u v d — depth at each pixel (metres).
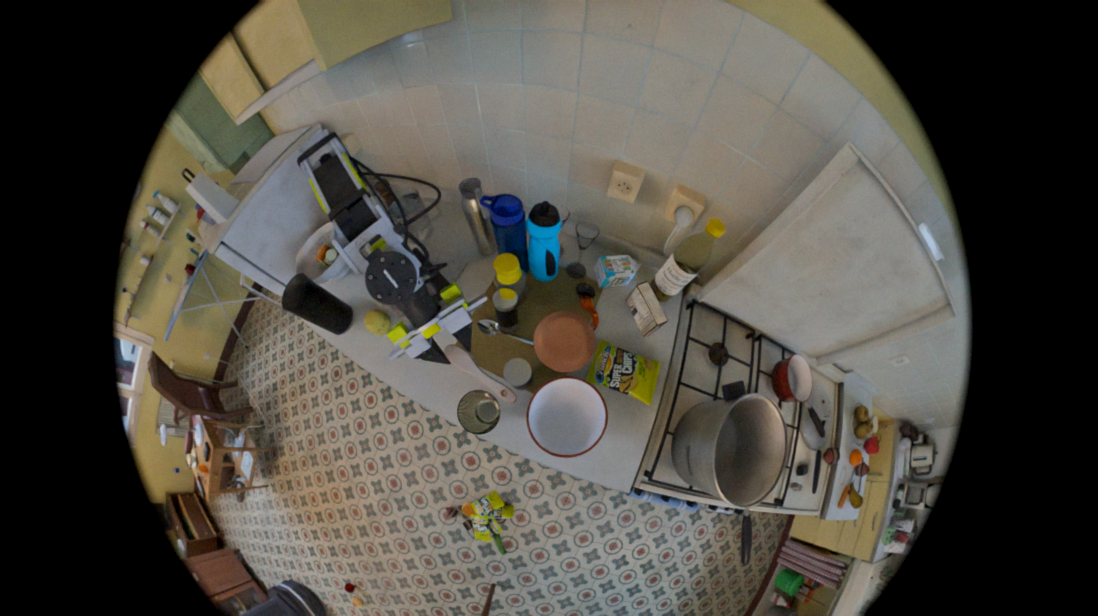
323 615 0.614
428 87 0.363
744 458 0.424
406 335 0.348
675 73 0.222
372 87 0.363
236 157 0.410
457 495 1.171
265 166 0.374
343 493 1.103
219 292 1.120
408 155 0.590
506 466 1.242
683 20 0.141
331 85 0.343
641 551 1.047
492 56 0.283
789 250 0.318
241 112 0.160
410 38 0.246
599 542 1.082
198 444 0.518
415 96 0.389
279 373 1.349
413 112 0.435
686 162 0.357
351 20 0.099
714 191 0.378
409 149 0.565
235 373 1.303
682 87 0.238
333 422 1.265
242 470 0.855
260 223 0.421
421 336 0.361
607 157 0.426
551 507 1.163
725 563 0.948
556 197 0.588
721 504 0.452
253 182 0.359
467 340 0.410
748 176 0.309
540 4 0.178
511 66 0.297
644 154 0.385
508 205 0.408
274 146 0.432
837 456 0.408
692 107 0.260
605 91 0.299
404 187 0.726
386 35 0.153
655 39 0.186
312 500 1.046
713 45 0.154
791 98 0.151
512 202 0.411
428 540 1.055
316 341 1.456
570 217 0.637
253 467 0.888
